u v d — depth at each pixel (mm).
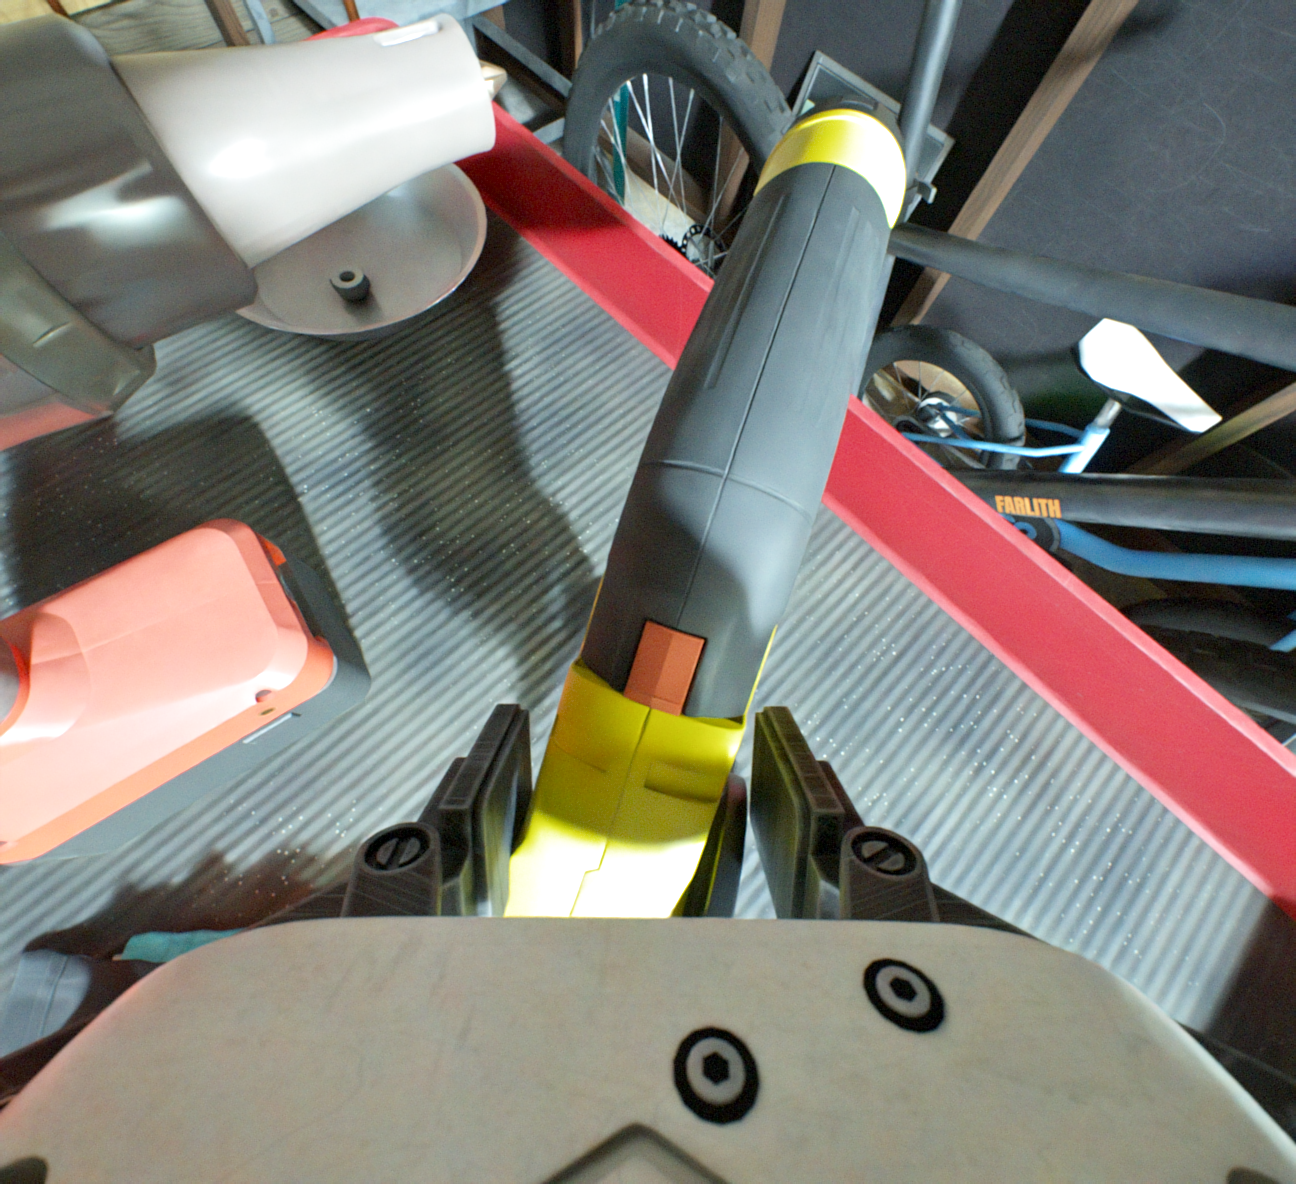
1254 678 518
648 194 1613
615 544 109
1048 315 1152
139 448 275
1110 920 228
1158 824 244
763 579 99
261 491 272
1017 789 245
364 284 300
